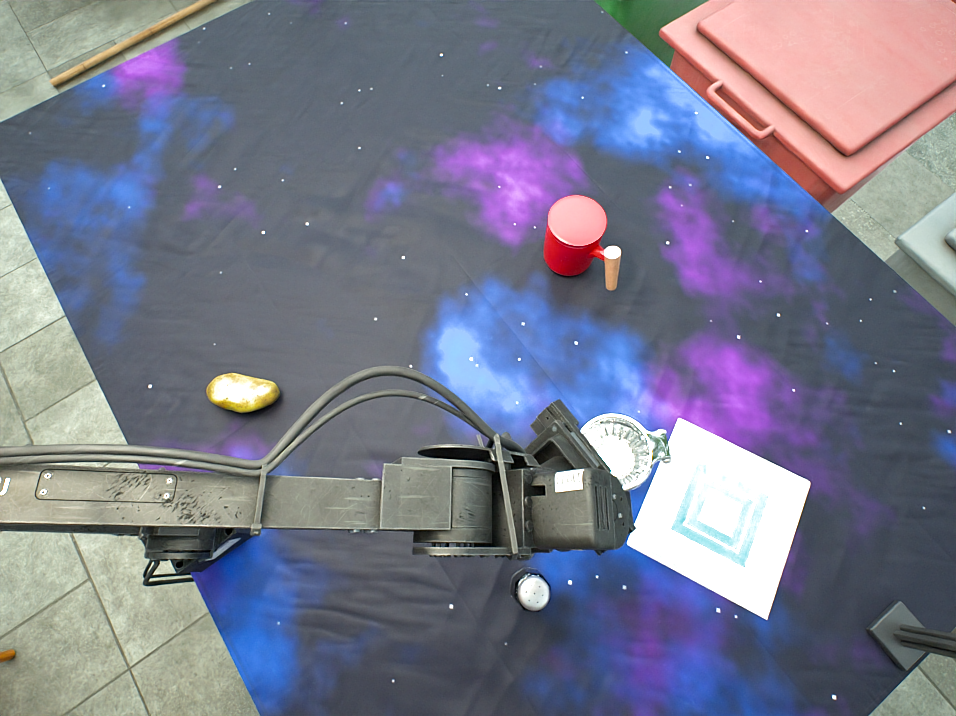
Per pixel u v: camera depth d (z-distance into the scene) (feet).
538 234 3.079
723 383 2.764
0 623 5.044
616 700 2.290
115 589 5.137
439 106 3.407
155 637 4.992
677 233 3.071
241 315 2.925
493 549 1.250
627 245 3.048
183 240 3.092
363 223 3.117
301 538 2.528
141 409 2.751
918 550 2.479
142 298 2.967
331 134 3.341
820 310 2.898
